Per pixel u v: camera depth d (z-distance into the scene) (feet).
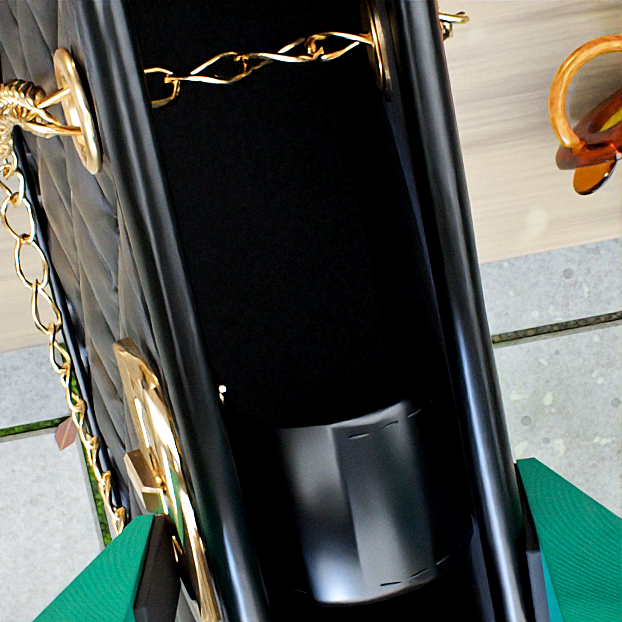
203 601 0.815
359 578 0.768
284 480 0.757
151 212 0.665
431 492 0.770
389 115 0.792
